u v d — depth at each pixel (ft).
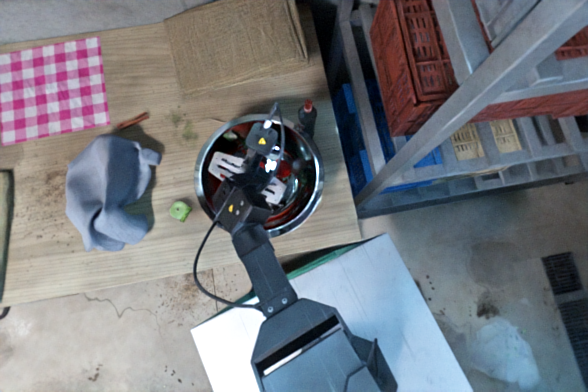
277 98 2.650
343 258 2.367
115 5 2.559
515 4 1.099
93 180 2.442
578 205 5.494
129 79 2.658
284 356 1.126
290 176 2.506
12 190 2.429
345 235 2.417
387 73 2.577
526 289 5.171
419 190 4.072
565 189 5.551
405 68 2.212
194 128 2.577
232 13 2.425
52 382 4.728
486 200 5.478
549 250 5.316
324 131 2.596
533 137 2.696
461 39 1.275
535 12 0.918
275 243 2.393
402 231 5.331
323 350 1.024
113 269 2.326
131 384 4.746
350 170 3.896
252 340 2.232
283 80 2.687
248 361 2.202
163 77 2.669
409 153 1.926
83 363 4.793
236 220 1.513
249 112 2.618
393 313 2.291
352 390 0.945
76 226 2.354
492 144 2.674
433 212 5.412
